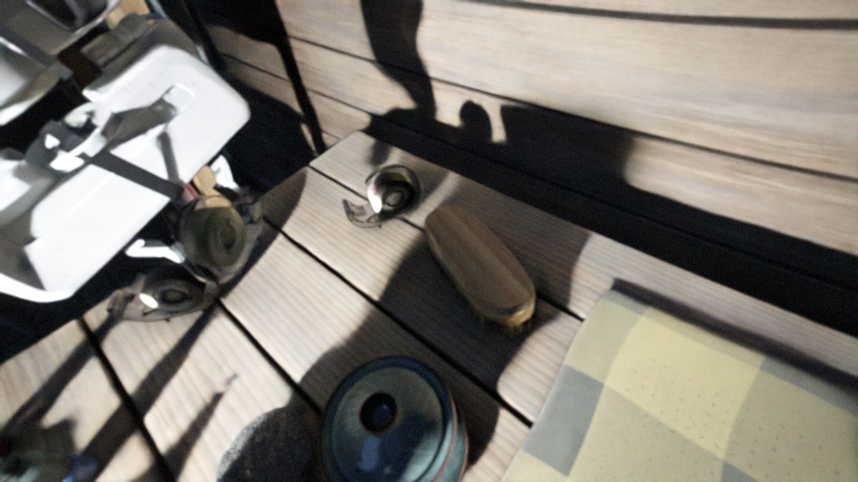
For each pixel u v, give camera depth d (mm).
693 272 564
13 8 216
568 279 402
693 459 287
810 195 416
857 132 367
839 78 352
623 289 380
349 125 968
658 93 442
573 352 346
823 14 336
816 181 405
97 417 384
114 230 290
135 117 277
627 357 337
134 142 283
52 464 322
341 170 588
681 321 352
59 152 257
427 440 259
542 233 448
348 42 758
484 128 654
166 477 343
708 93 412
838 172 392
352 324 405
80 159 253
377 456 253
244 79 1242
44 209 262
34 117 1524
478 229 400
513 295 342
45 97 1522
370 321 404
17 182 240
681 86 423
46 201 261
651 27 408
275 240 508
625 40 430
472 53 575
